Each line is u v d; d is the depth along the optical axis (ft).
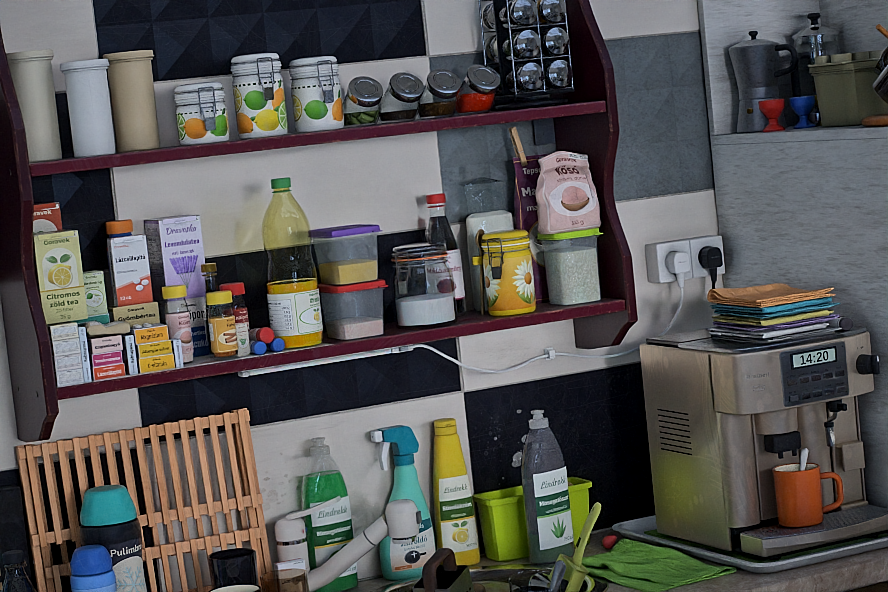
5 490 11.497
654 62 13.281
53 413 11.036
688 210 13.422
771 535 11.779
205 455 12.068
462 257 12.762
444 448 12.574
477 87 12.069
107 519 11.280
